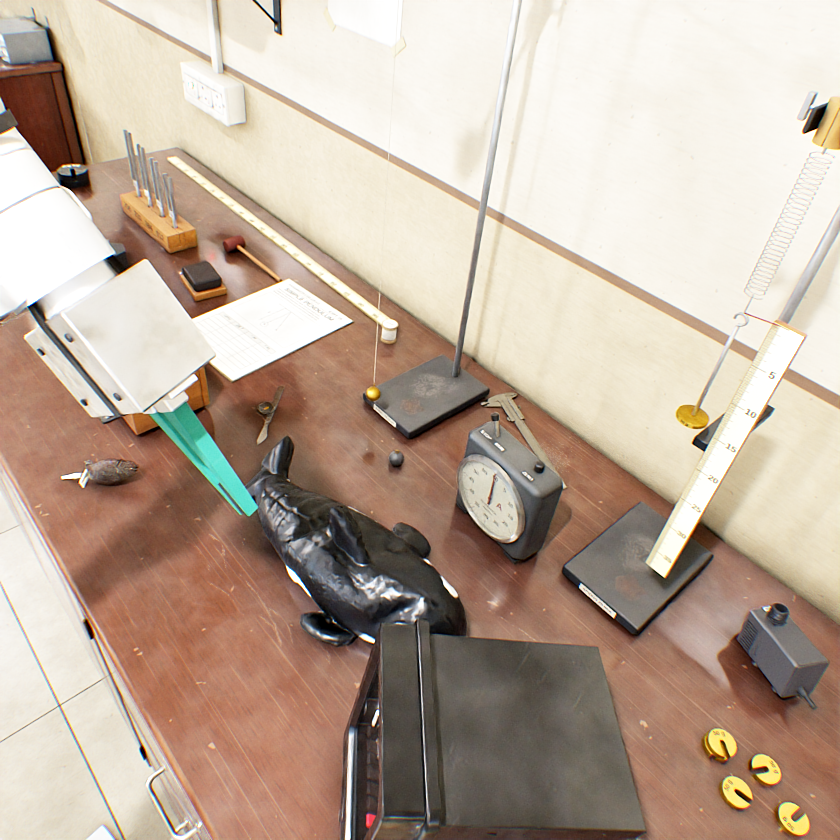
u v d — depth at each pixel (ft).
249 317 4.491
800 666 2.644
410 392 3.954
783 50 2.406
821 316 2.660
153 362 1.392
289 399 3.927
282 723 2.553
